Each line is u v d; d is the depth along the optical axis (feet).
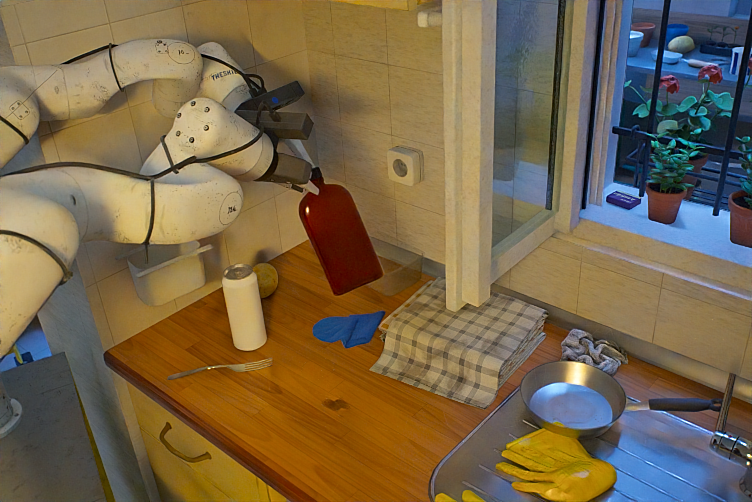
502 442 3.853
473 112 3.166
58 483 4.082
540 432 3.843
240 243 5.379
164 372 4.548
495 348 4.257
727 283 3.953
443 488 3.612
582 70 3.763
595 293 4.470
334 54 5.131
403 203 5.285
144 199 2.671
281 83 5.218
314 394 4.285
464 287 3.650
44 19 3.870
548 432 3.843
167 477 5.212
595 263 4.379
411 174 4.941
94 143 4.289
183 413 4.248
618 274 4.302
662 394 4.105
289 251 5.762
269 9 4.946
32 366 5.021
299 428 4.049
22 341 10.057
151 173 3.005
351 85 5.144
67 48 4.006
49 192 2.450
